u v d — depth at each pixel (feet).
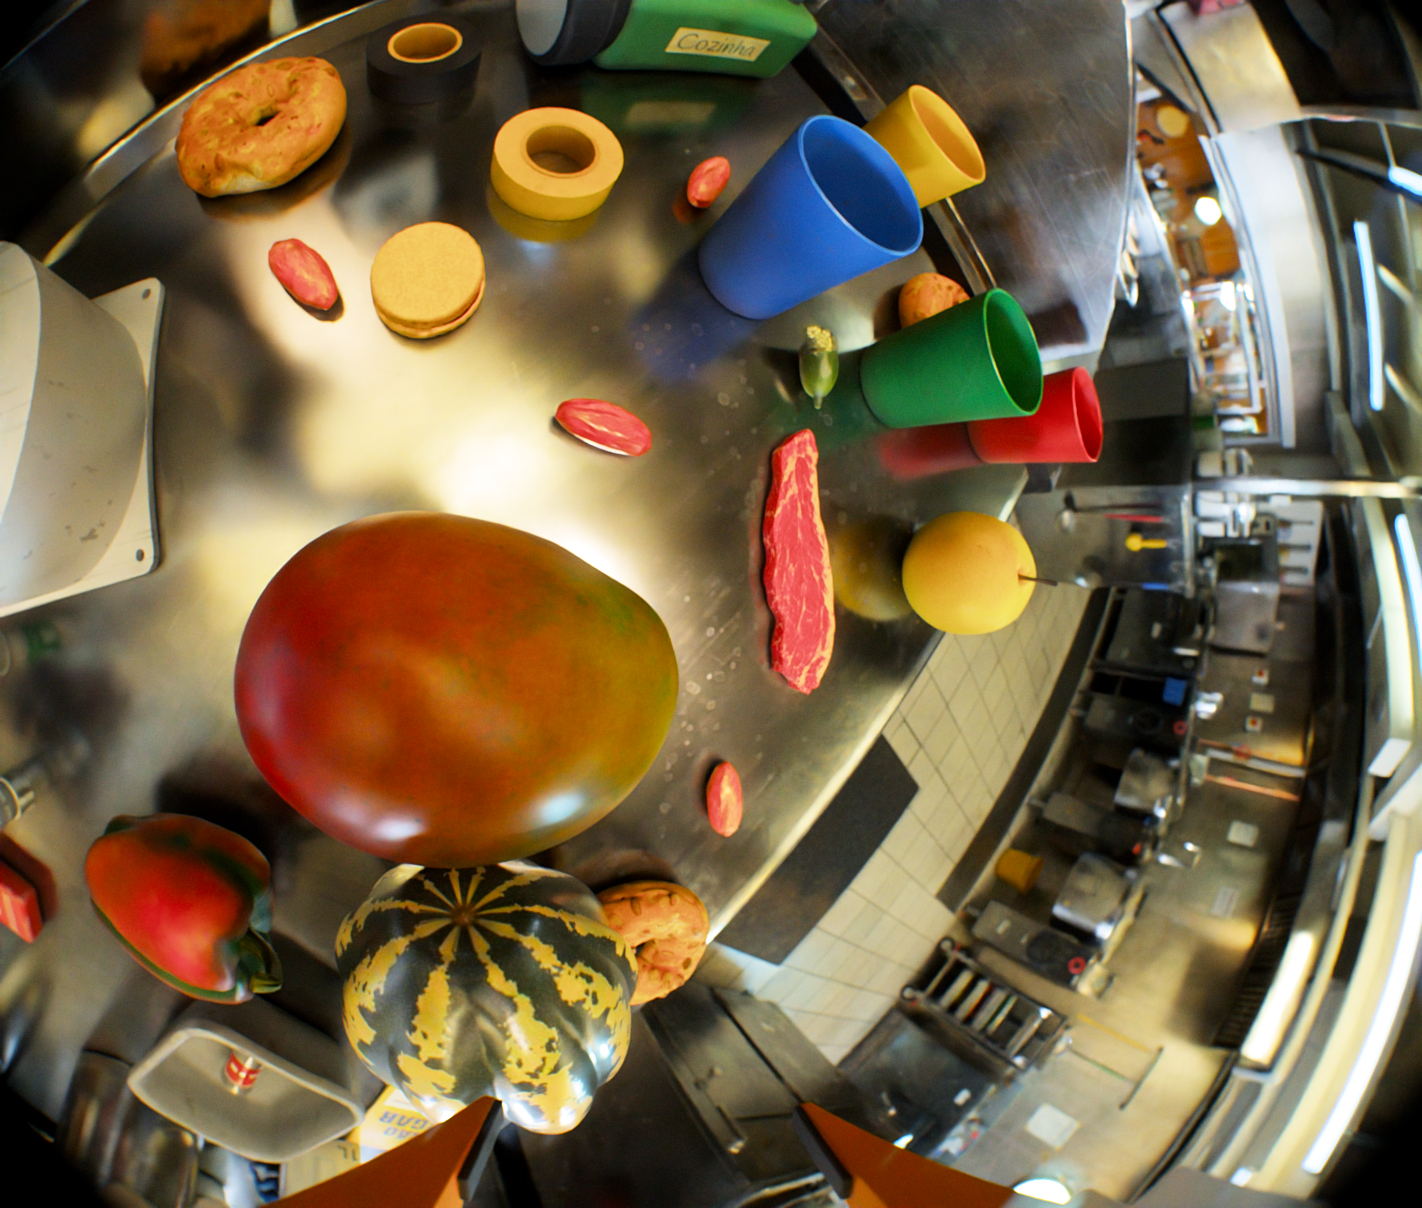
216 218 0.304
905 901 6.348
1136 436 5.352
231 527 0.400
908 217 0.548
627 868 0.715
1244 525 3.825
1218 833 5.958
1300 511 6.554
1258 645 7.489
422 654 0.297
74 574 0.231
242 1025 0.267
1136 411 5.685
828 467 0.867
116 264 0.217
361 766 0.264
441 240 0.457
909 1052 5.771
